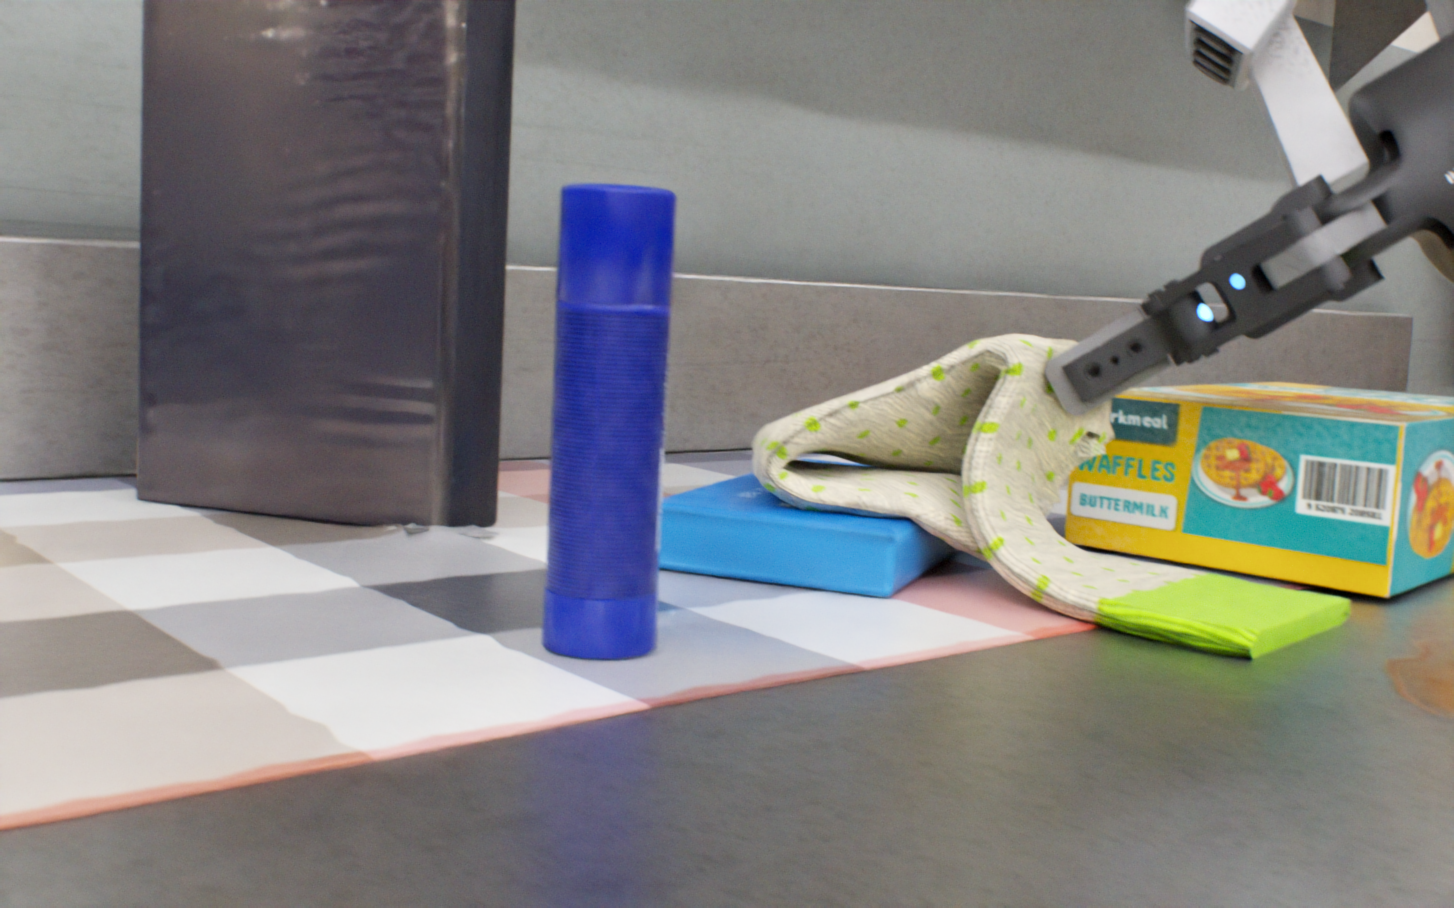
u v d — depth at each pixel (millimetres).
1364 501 499
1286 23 472
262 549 485
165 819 252
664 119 822
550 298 759
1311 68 472
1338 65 1243
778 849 253
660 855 248
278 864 236
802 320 873
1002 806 281
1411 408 559
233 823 252
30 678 327
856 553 459
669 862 245
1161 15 1104
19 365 600
